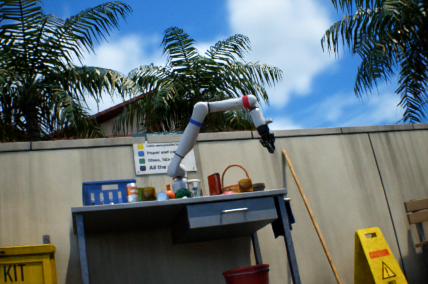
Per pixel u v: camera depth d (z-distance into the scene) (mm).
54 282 2211
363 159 3593
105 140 3044
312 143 3512
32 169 2825
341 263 3178
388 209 3477
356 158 3577
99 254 2742
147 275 2775
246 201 2531
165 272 2815
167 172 2873
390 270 2853
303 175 3376
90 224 2533
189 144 2823
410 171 3689
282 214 2574
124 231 2845
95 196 2423
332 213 3319
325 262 3147
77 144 2976
